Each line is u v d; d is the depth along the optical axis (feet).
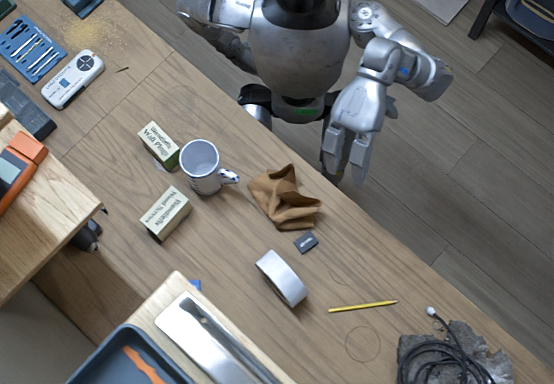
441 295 4.490
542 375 4.324
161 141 4.615
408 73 3.475
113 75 5.030
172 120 4.911
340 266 4.562
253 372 1.978
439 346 4.316
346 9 4.131
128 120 4.917
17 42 5.108
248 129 4.878
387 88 8.011
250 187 4.665
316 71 4.427
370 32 4.078
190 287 2.070
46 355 3.194
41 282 4.567
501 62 8.087
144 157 4.827
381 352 4.386
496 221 7.495
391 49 3.297
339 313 4.467
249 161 4.803
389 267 4.554
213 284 4.541
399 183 7.650
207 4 4.308
